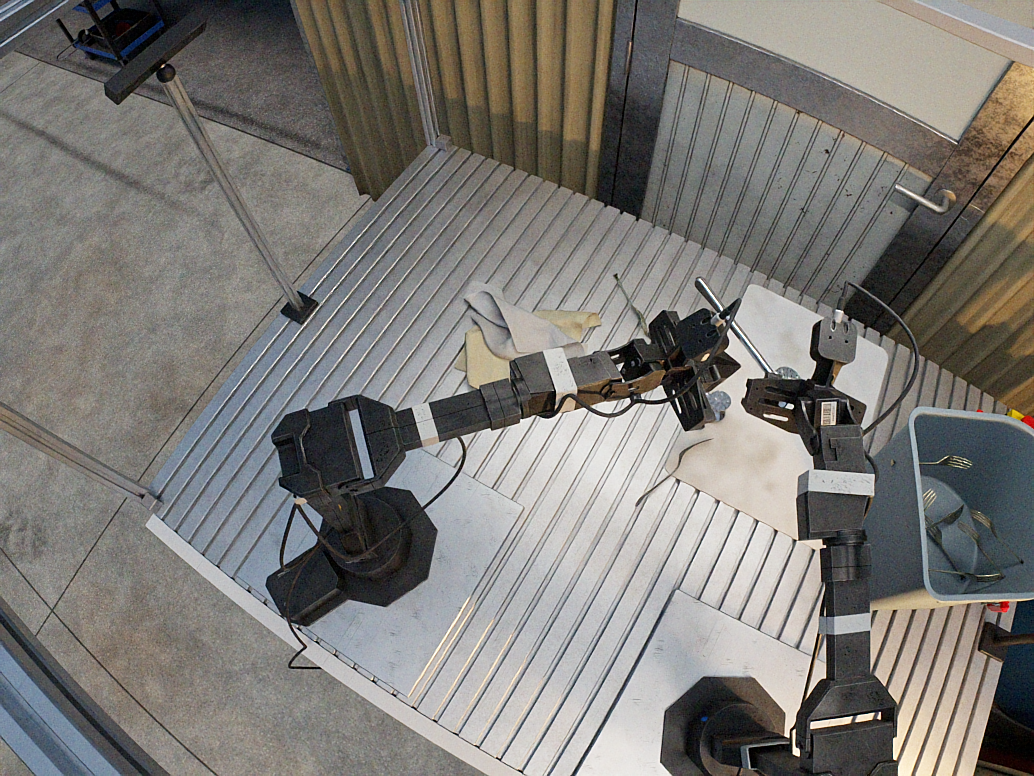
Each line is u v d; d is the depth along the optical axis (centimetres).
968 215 101.1
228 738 148.9
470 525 101.7
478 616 96.6
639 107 130.3
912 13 41.5
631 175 150.1
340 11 151.7
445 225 132.0
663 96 125.1
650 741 85.4
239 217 96.0
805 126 111.0
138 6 331.2
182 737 148.4
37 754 19.9
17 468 186.3
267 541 101.0
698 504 103.5
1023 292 106.8
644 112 130.7
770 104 111.7
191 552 102.0
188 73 284.0
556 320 117.8
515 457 109.7
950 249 110.3
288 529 67.2
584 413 111.7
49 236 236.7
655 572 98.9
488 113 160.4
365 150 207.7
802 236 135.8
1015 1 68.7
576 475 106.7
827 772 45.1
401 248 129.6
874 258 127.5
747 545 100.6
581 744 87.0
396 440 62.3
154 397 197.4
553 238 129.5
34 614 163.0
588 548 101.0
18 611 163.3
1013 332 114.6
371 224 133.6
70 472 185.5
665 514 103.0
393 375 116.2
